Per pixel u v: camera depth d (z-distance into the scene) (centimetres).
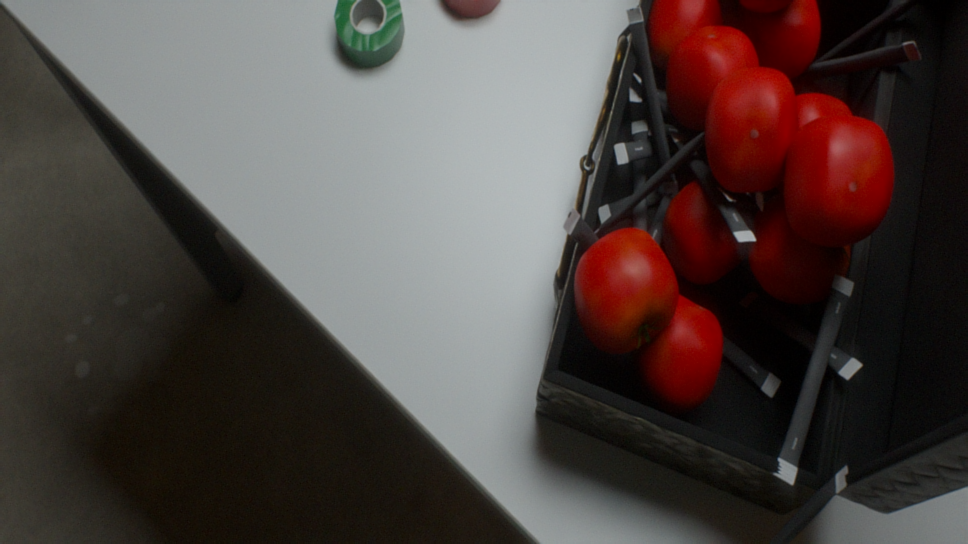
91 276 138.3
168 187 106.1
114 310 136.6
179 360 134.3
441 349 58.7
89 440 130.5
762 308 56.8
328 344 135.2
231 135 63.5
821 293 52.3
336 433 131.1
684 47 55.3
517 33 66.2
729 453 49.1
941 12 57.3
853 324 51.1
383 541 126.4
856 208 45.8
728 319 58.5
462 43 65.9
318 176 62.5
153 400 132.4
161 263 139.0
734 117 49.4
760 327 58.3
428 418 57.3
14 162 144.2
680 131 59.6
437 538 126.6
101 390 132.8
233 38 65.9
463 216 61.7
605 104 59.9
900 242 52.4
